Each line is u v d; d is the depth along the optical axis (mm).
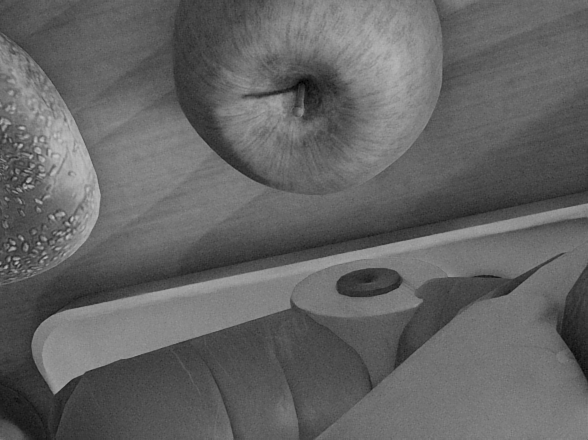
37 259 328
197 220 340
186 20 258
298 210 335
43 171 310
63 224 322
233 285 333
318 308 99
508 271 337
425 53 255
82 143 320
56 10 304
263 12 242
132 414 90
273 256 346
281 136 259
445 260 336
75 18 305
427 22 259
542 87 305
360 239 332
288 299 350
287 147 259
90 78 315
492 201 328
